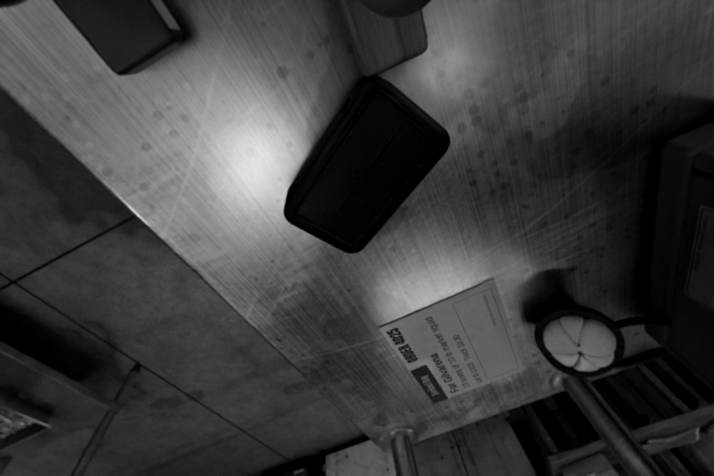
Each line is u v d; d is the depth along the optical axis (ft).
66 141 0.530
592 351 0.778
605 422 0.953
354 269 0.749
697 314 0.737
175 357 4.993
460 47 0.520
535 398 1.182
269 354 5.206
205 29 0.470
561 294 0.881
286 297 0.773
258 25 0.474
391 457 6.372
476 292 0.832
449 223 0.708
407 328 0.878
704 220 0.610
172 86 0.504
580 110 0.601
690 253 0.678
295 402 6.038
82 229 3.659
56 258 3.841
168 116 0.527
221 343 4.939
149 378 5.194
